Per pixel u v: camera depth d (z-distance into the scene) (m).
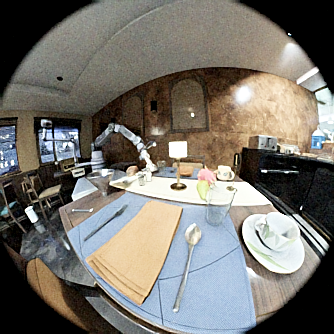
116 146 1.828
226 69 0.683
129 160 1.762
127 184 0.493
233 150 1.023
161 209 0.250
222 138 1.047
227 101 0.869
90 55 0.390
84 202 0.274
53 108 0.804
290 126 0.485
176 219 0.201
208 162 1.206
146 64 0.773
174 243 0.148
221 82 0.801
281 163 0.479
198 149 1.218
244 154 0.915
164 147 1.406
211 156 1.170
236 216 0.192
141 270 0.085
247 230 0.125
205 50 0.485
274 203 0.569
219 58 0.553
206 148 1.170
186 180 0.524
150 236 0.158
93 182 0.275
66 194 1.428
